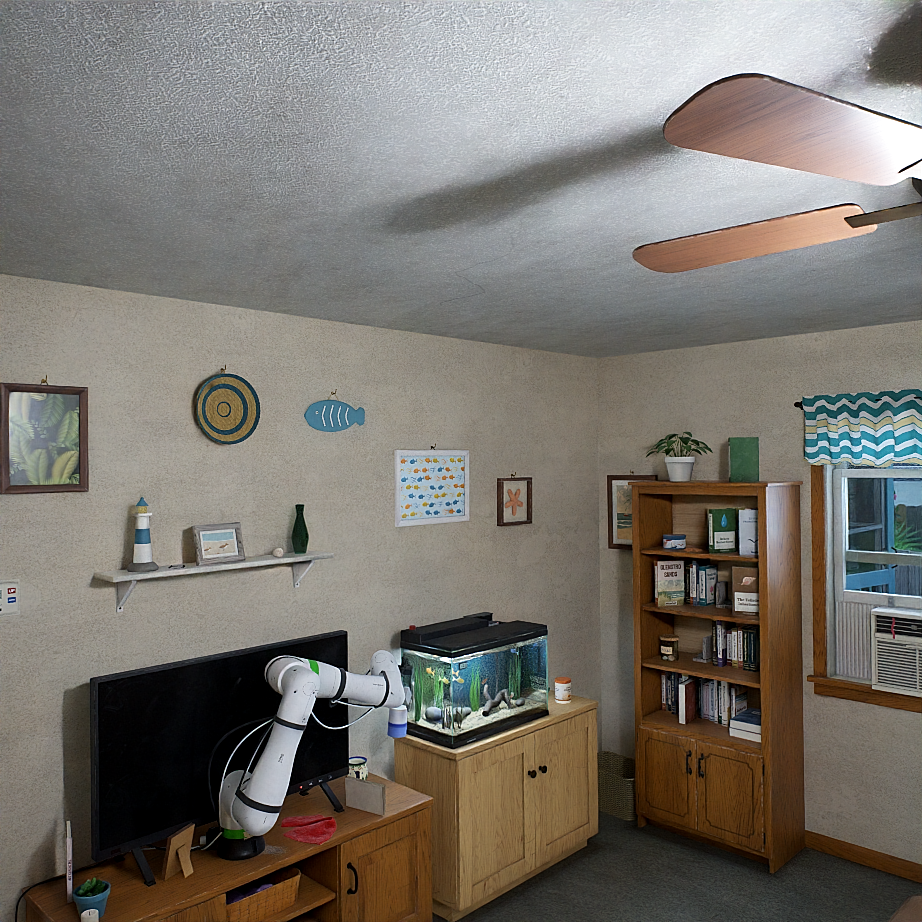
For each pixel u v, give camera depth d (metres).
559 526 4.484
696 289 2.871
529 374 4.317
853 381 3.769
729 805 3.768
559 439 4.493
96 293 2.721
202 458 2.985
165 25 1.110
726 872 3.681
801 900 3.440
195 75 1.253
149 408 2.846
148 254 2.307
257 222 2.016
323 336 3.376
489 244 2.245
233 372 3.079
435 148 1.555
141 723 2.621
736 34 1.152
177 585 2.910
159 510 2.867
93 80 1.265
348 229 2.085
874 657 3.631
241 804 2.581
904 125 0.951
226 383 3.031
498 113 1.403
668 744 3.986
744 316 3.425
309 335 3.326
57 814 2.613
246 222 2.014
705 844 3.951
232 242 2.193
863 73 1.273
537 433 4.359
